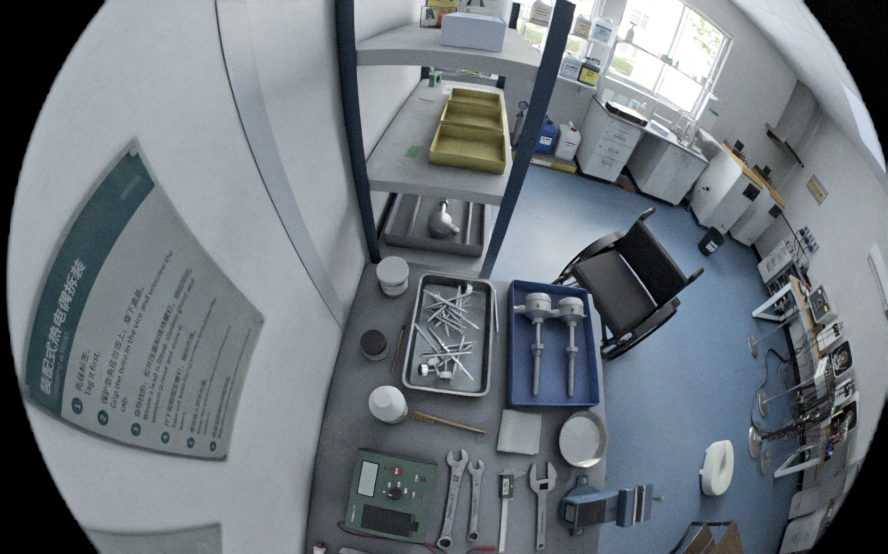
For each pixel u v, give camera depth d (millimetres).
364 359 685
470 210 1022
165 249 154
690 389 1531
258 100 231
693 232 2615
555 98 2492
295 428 444
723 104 1783
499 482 546
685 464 1207
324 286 559
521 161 549
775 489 786
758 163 2139
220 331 246
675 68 1601
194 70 120
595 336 785
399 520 423
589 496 481
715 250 2289
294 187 379
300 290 456
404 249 929
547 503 516
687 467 1191
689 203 2791
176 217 165
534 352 707
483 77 2067
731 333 1849
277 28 198
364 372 667
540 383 691
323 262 543
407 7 604
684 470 1182
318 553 367
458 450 585
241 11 127
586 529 467
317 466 518
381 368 678
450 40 395
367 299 781
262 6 150
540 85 401
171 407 154
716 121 2018
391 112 803
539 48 1938
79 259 56
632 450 1301
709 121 2066
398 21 584
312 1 225
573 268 1320
